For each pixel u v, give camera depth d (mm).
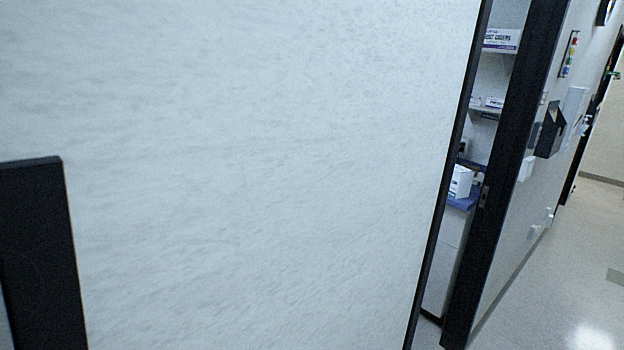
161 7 327
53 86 285
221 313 502
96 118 314
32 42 268
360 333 893
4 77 262
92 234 340
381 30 589
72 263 323
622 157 5848
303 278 630
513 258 2615
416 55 697
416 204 917
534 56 1573
